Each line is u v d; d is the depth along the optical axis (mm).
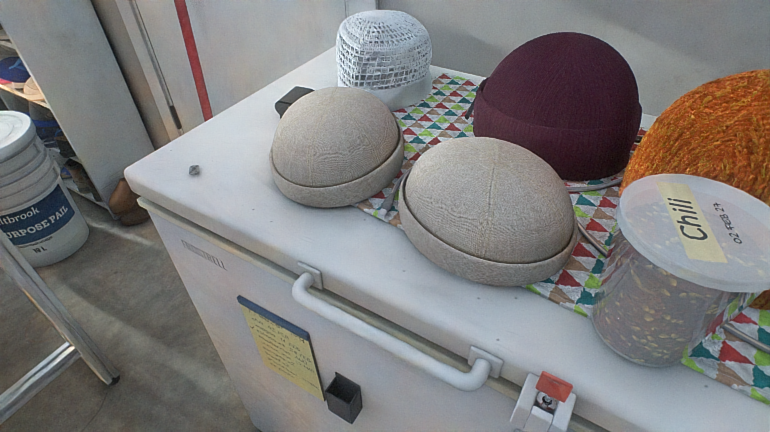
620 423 374
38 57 1417
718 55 706
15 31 1344
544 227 428
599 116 532
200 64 1327
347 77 701
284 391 850
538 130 546
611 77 523
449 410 534
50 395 1287
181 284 1583
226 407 1251
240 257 589
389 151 562
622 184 546
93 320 1476
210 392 1285
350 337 559
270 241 519
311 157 523
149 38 1483
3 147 1372
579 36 535
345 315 456
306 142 527
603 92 523
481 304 444
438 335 442
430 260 479
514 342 412
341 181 531
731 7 664
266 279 590
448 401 522
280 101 698
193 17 1303
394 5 946
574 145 544
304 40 1133
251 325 712
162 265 1652
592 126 538
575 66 521
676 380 382
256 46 1237
